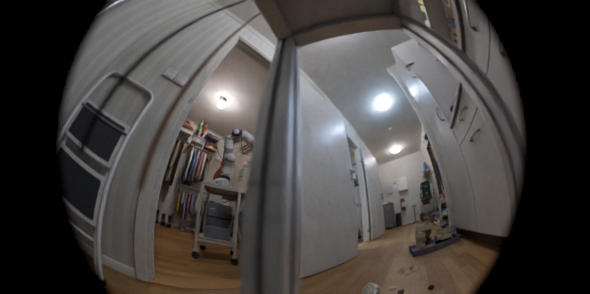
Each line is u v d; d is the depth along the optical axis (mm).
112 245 151
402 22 189
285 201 110
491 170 188
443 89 708
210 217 2558
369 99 2485
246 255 95
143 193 385
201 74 797
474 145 345
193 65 768
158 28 522
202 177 2589
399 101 2402
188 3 647
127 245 222
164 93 581
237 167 3613
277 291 72
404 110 2592
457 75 105
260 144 146
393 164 4762
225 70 2031
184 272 485
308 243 929
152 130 500
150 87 508
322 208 1163
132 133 405
